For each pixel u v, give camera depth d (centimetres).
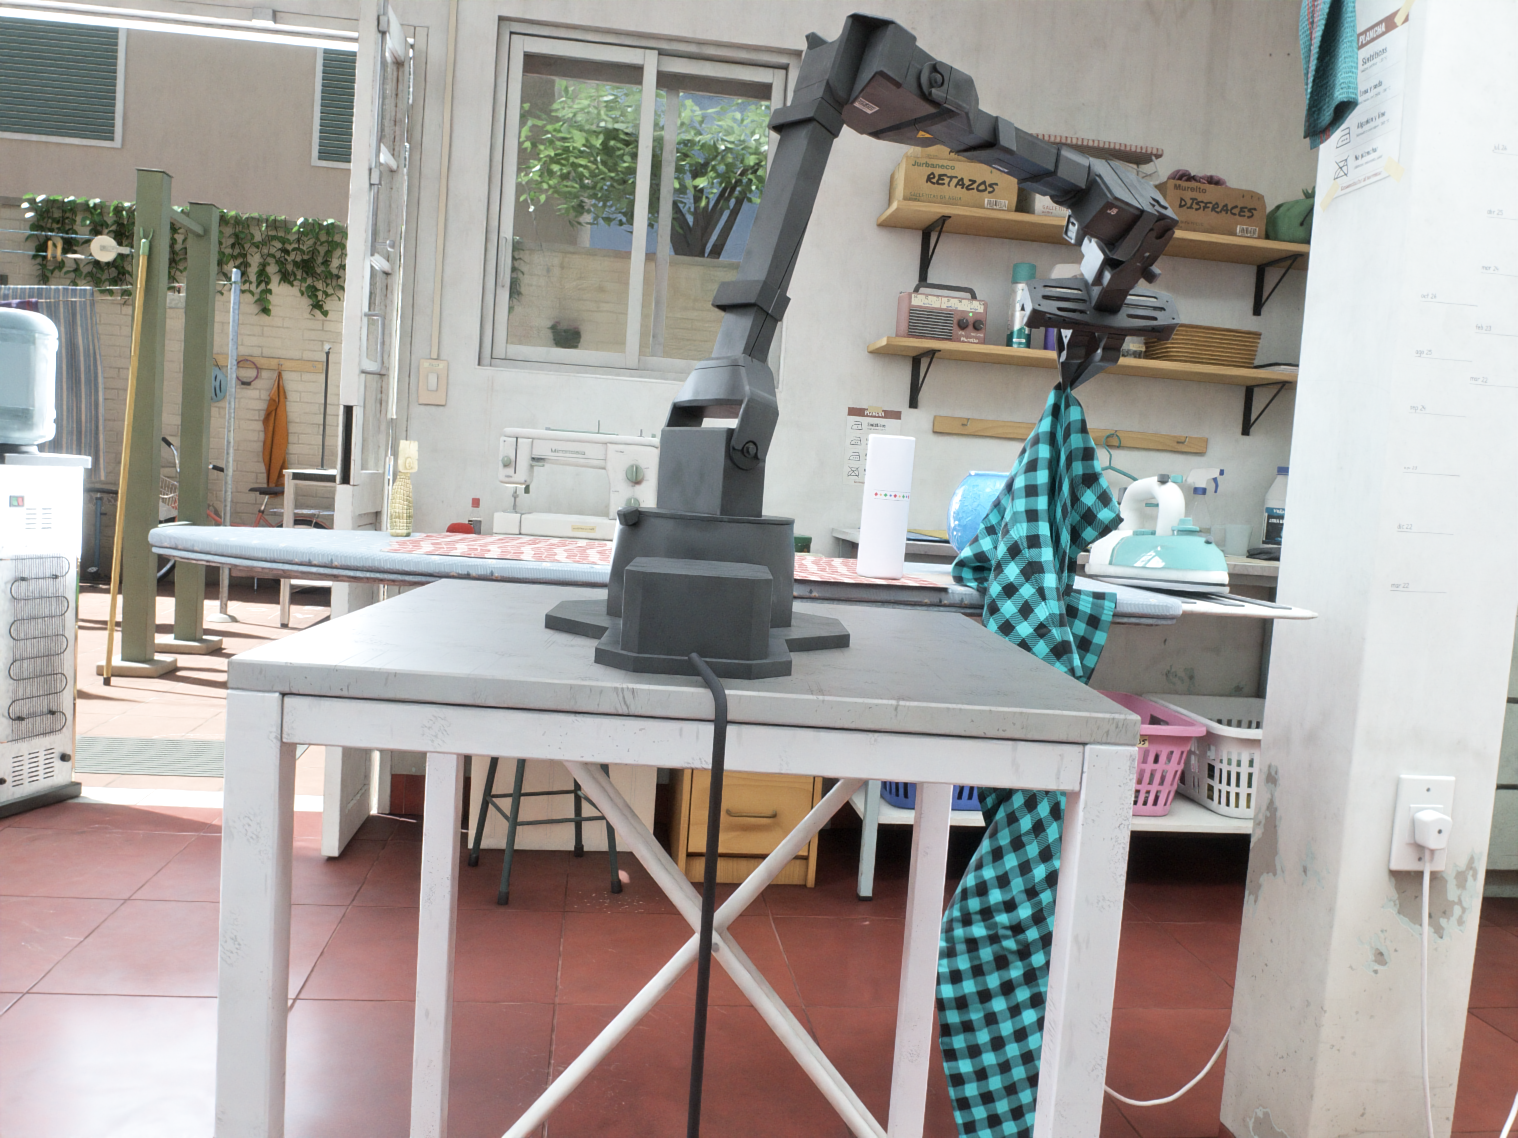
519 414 312.6
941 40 318.6
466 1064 188.0
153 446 471.7
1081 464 121.3
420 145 303.6
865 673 69.2
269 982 61.0
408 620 77.8
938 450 327.9
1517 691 299.3
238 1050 61.1
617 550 80.2
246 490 795.9
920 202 298.5
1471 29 135.4
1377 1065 145.0
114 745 363.2
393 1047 191.7
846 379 323.0
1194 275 333.2
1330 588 147.4
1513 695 299.3
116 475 784.4
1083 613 124.7
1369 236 143.4
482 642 70.7
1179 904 288.2
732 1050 199.2
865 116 89.4
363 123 263.9
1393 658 140.7
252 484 796.1
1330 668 146.4
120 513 454.8
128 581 473.7
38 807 299.6
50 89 1051.8
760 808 279.4
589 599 97.7
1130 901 288.1
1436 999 145.3
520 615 84.4
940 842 106.7
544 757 60.6
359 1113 171.5
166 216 469.4
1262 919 157.6
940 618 102.0
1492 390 139.5
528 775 294.1
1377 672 140.5
